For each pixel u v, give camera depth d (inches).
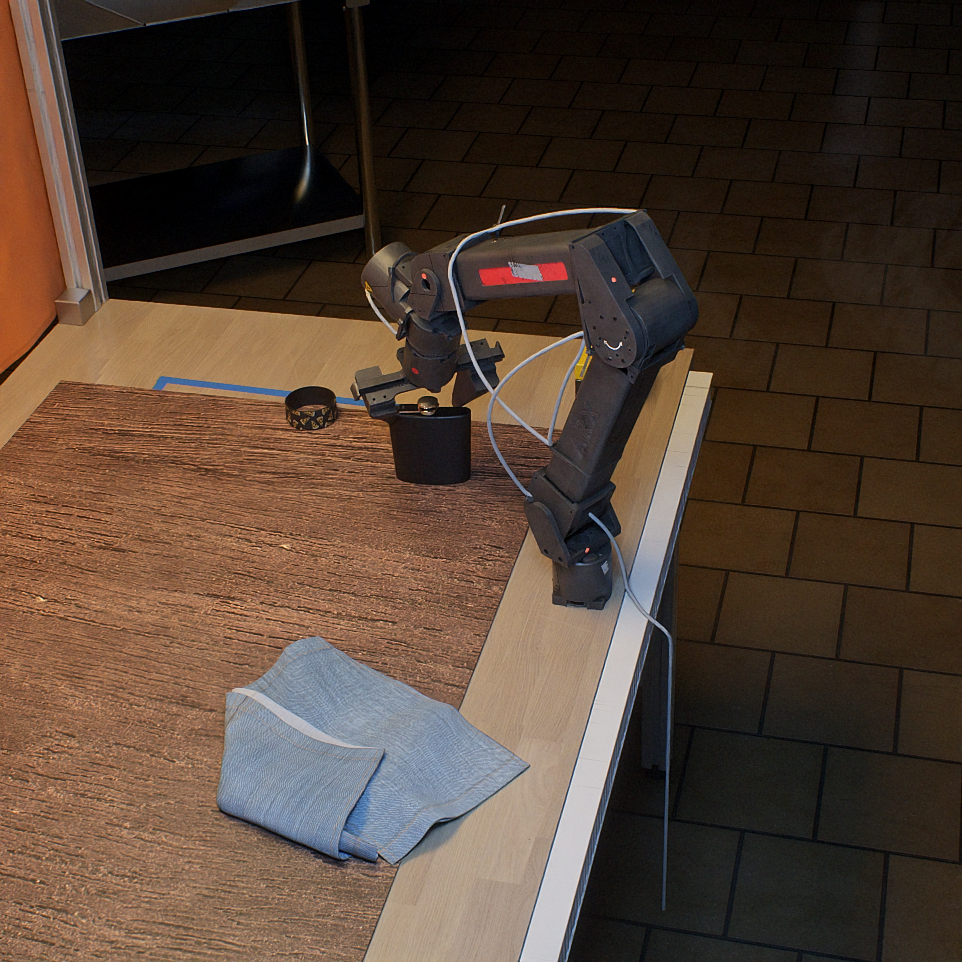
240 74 198.49
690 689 105.81
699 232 158.97
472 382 72.20
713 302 147.50
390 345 86.53
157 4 131.92
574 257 58.06
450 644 66.37
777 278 150.70
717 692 105.48
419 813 57.77
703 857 94.18
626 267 59.40
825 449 127.61
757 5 211.01
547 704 63.41
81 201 88.28
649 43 201.42
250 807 58.34
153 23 132.56
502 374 83.66
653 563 70.56
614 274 57.78
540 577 69.90
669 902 91.59
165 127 185.90
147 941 54.61
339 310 149.12
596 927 90.37
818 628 110.22
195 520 74.12
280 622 67.96
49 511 75.17
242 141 181.73
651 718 96.73
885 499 121.91
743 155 173.23
